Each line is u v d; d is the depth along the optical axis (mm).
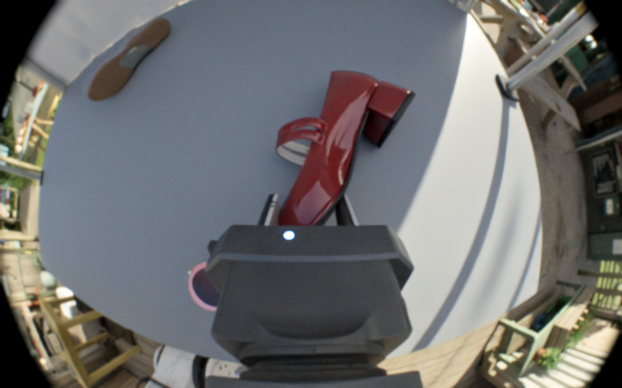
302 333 59
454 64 276
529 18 394
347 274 86
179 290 221
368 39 273
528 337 563
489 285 232
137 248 224
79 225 219
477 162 253
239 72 258
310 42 268
